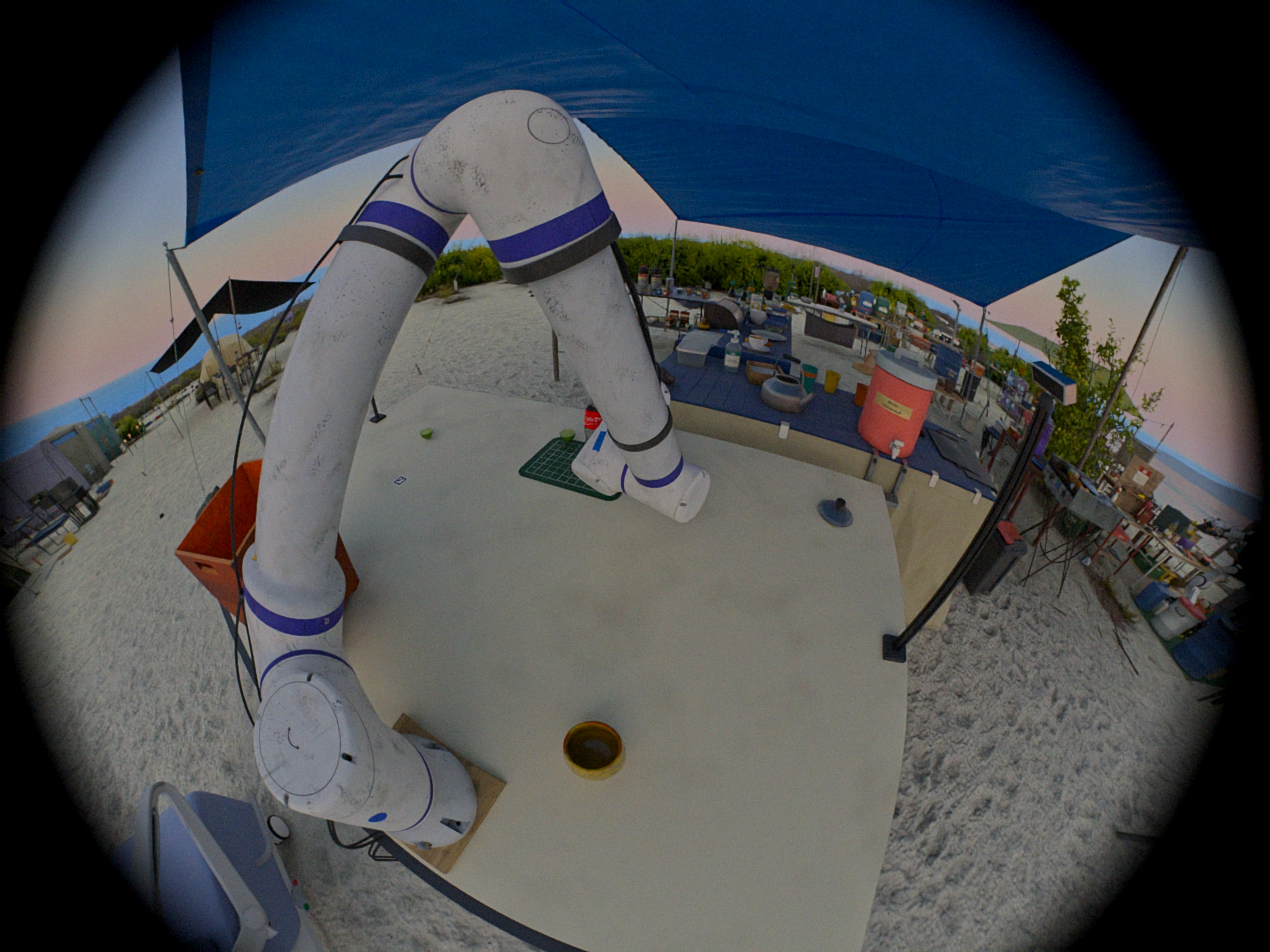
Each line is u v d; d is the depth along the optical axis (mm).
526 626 641
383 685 501
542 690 544
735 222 3909
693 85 555
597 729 465
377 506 879
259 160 256
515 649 602
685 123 1860
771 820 354
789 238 3893
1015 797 504
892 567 746
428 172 178
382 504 886
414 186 199
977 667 1190
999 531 1389
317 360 228
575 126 177
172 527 1646
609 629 646
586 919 227
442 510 878
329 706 213
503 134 150
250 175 291
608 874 297
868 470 1218
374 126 458
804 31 174
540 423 1232
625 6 176
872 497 963
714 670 580
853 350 6086
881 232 2467
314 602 283
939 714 1062
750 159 2144
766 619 660
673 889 274
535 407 1329
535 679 559
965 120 215
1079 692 703
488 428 1207
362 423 311
